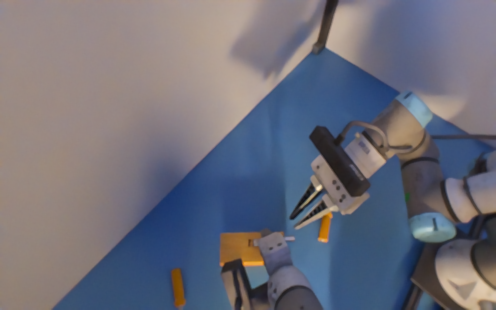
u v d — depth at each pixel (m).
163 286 0.606
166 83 0.501
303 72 0.946
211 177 0.740
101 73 0.387
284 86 0.911
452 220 0.419
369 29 0.865
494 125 0.783
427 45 0.779
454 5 0.688
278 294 0.357
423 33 0.768
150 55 0.439
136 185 0.588
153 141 0.557
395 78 0.900
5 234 0.402
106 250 0.625
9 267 0.438
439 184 0.434
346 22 0.904
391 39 0.837
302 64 0.965
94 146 0.444
